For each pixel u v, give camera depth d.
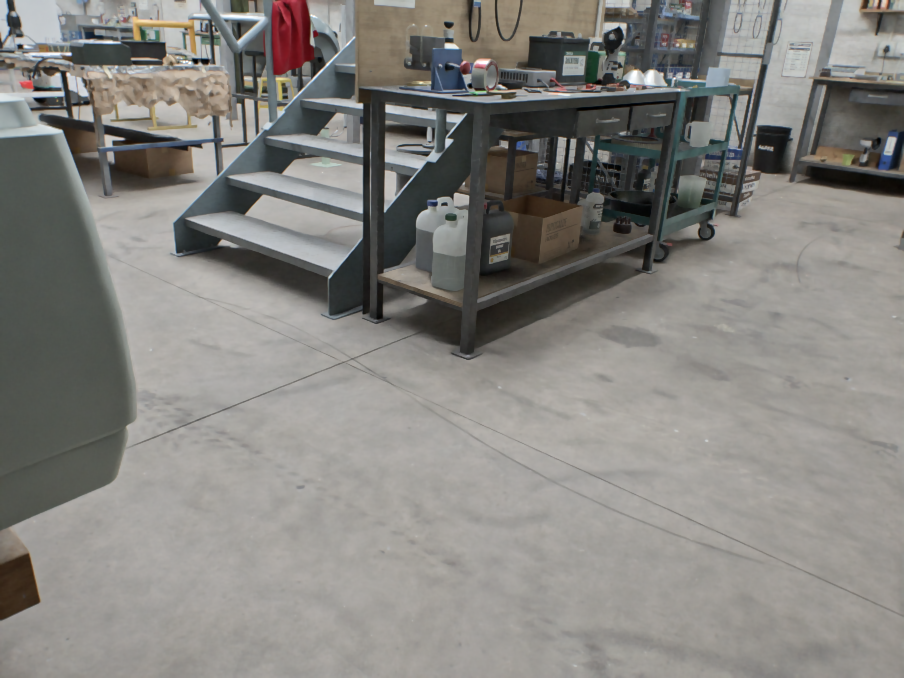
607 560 1.633
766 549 1.697
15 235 0.924
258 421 2.125
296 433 2.073
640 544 1.691
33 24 7.986
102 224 4.029
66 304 0.990
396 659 1.347
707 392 2.451
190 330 2.720
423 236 2.844
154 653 1.332
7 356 0.946
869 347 2.901
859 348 2.886
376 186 2.687
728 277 3.688
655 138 3.937
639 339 2.856
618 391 2.424
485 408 2.268
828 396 2.469
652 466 2.005
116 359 1.065
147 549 1.591
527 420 2.210
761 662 1.383
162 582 1.500
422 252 2.871
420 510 1.769
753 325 3.066
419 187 3.101
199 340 2.640
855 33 6.323
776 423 2.272
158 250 3.632
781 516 1.820
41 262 0.955
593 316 3.071
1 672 1.278
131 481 1.820
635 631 1.440
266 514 1.725
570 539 1.695
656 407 2.331
